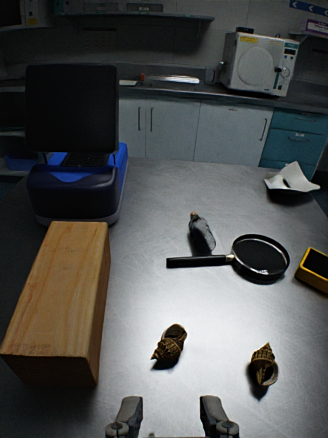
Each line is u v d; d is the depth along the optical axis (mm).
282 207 612
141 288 398
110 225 517
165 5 1863
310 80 2150
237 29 1717
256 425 257
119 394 277
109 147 461
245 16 1877
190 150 2008
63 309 262
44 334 238
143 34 2011
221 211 581
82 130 452
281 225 553
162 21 1941
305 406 272
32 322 246
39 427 241
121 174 565
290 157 1994
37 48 2085
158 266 437
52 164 541
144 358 313
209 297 393
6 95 2240
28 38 2027
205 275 428
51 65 424
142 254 457
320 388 289
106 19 1941
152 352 320
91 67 431
